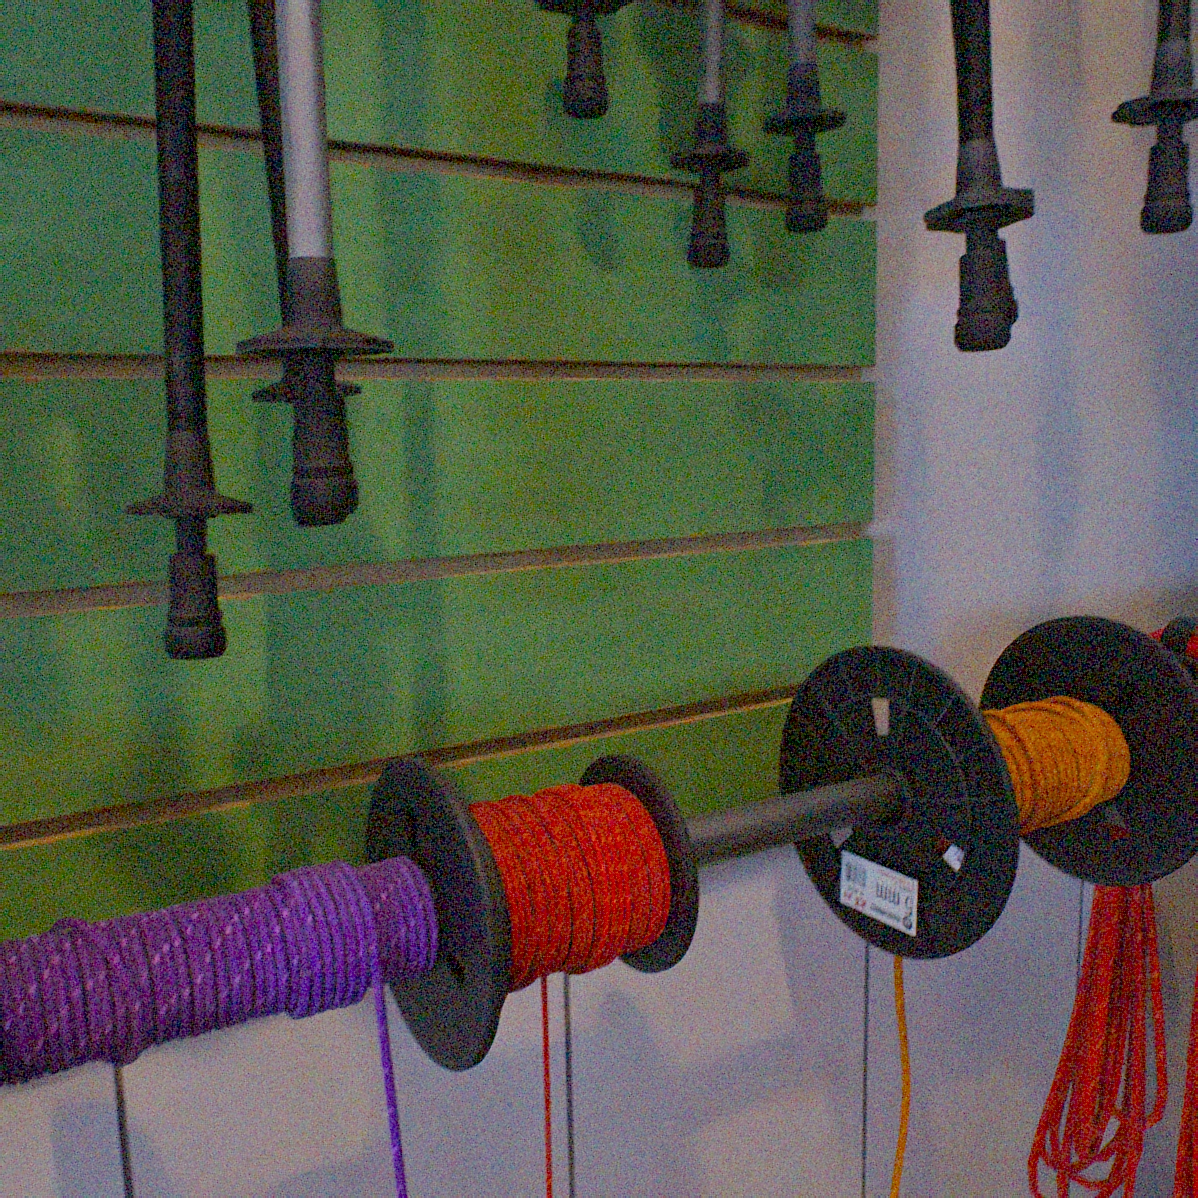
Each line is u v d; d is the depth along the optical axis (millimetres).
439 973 431
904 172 752
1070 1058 789
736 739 702
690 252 601
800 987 784
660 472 649
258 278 519
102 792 507
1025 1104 941
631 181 633
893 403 770
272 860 552
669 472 653
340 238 537
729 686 694
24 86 460
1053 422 862
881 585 783
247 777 541
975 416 815
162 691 516
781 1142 791
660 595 659
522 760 622
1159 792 625
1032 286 833
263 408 526
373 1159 622
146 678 512
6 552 476
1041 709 634
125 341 492
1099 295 876
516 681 614
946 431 801
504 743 629
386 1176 627
